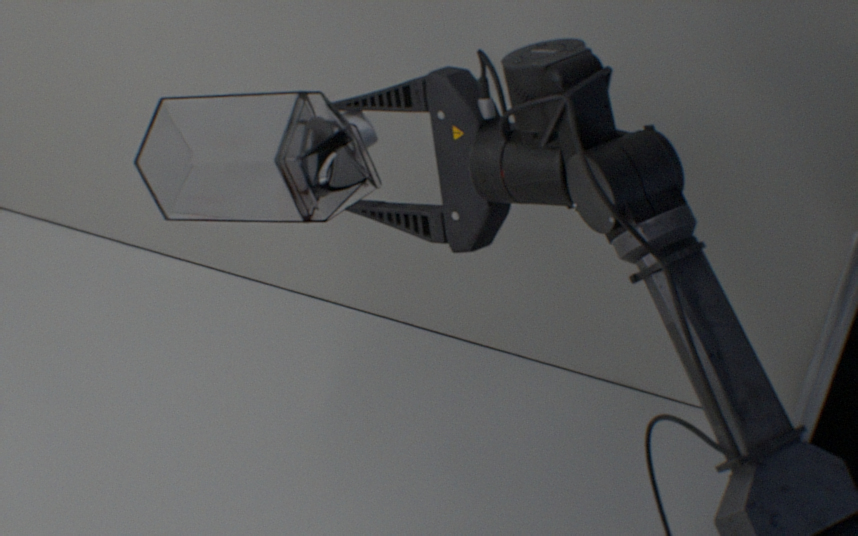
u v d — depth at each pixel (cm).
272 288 210.0
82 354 203.1
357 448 198.6
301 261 206.4
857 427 303.2
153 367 202.8
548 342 204.3
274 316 207.8
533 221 193.1
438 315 206.2
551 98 145.0
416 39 181.5
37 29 194.2
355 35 183.2
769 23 169.3
